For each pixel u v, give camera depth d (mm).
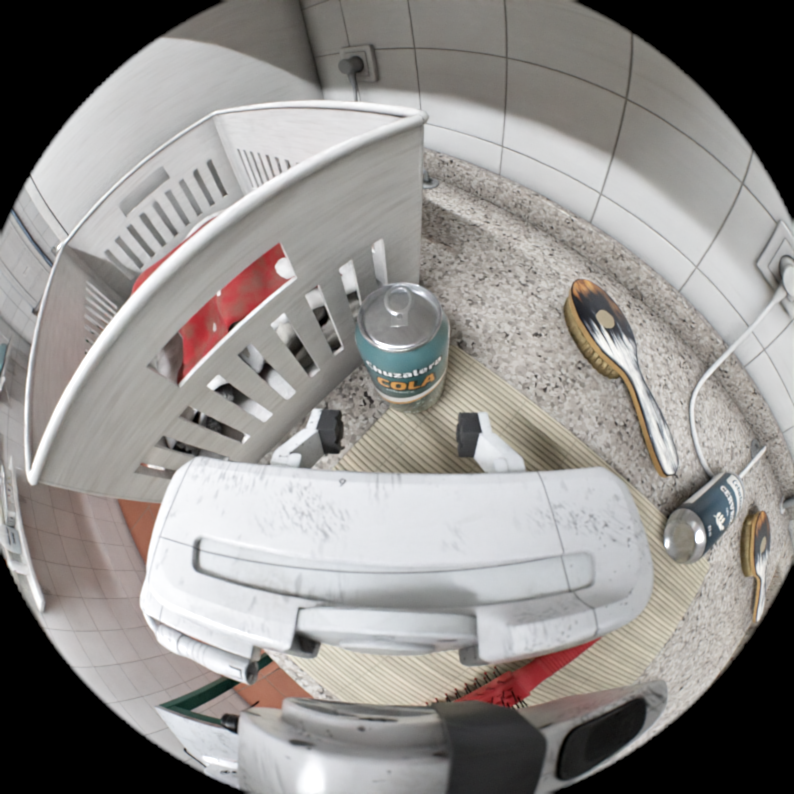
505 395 297
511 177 365
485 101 276
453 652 210
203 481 113
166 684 519
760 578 115
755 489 201
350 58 293
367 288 244
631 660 166
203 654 65
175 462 195
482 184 398
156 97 199
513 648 60
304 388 277
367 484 116
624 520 93
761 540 143
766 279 131
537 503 107
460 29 176
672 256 252
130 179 271
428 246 387
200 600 73
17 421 593
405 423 296
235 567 88
